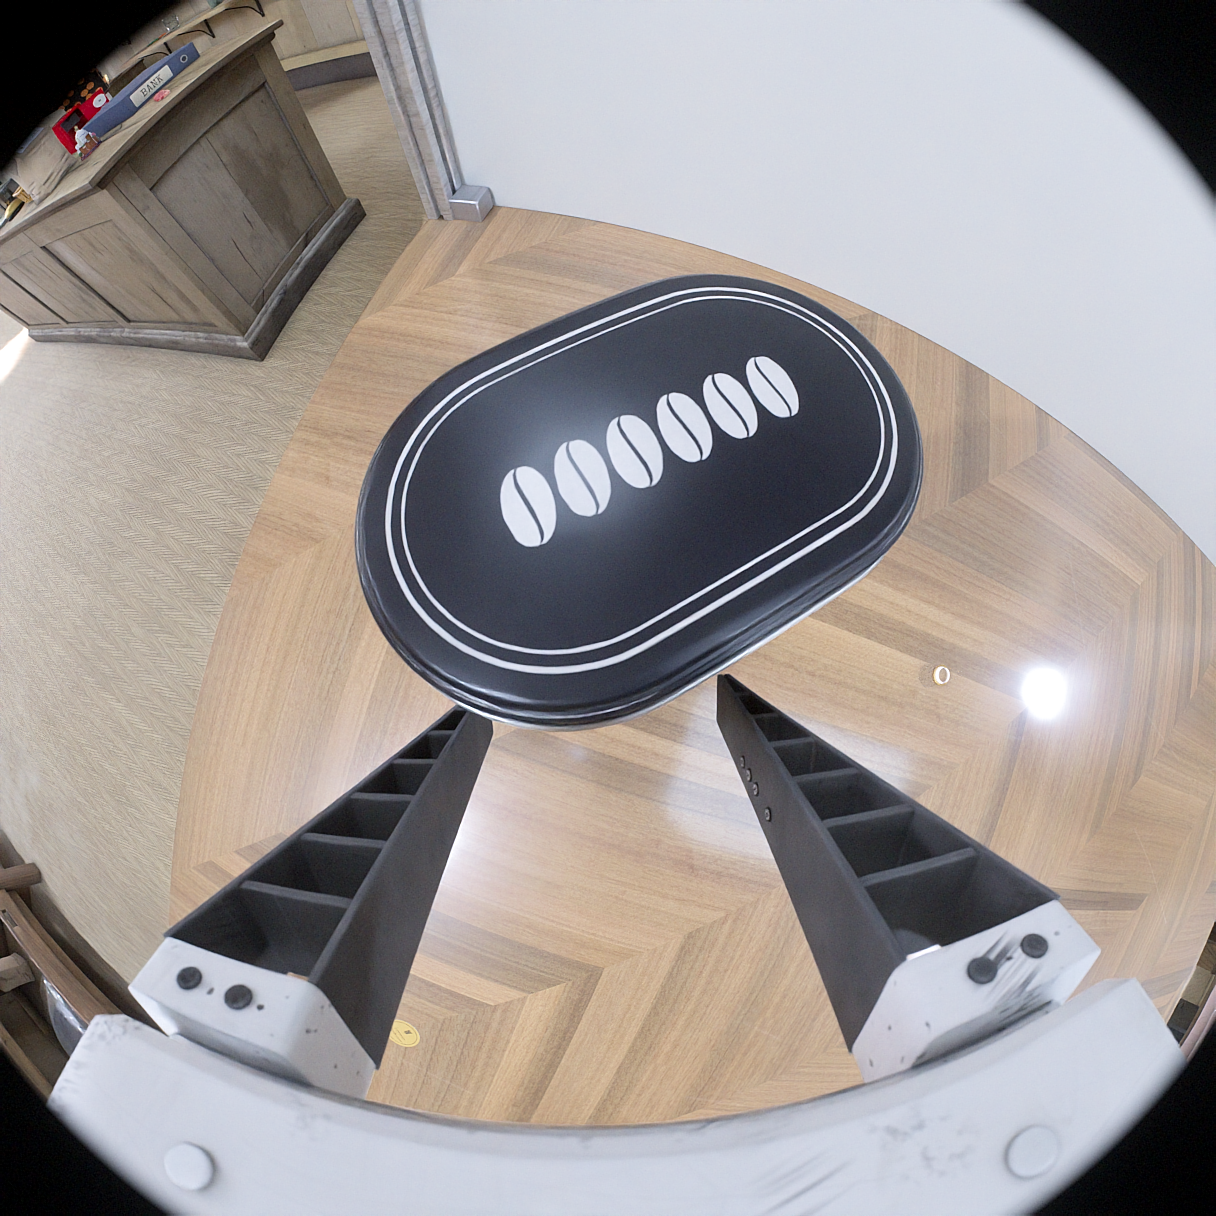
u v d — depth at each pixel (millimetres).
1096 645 440
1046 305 338
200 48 1022
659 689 89
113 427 1301
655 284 108
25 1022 611
